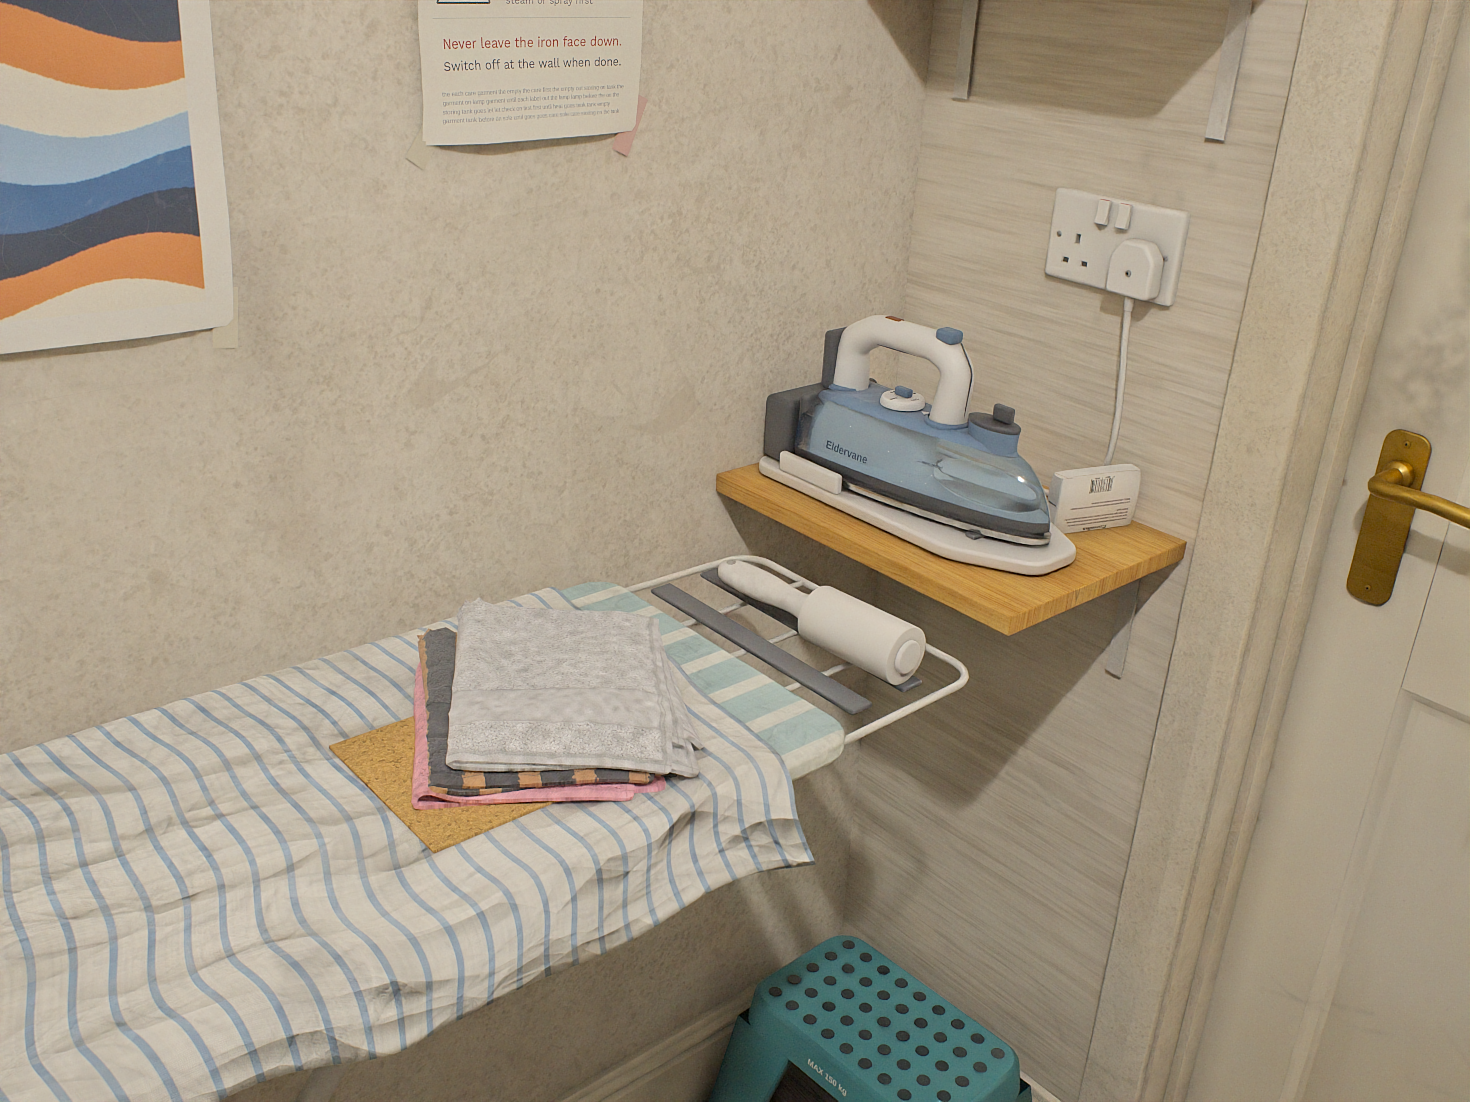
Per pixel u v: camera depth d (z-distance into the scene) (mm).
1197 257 1231
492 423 1213
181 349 1008
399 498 1177
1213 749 1335
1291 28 1116
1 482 958
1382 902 1345
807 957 1721
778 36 1269
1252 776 1378
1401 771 1301
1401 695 1273
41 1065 710
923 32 1389
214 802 928
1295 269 1147
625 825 921
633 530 1371
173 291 983
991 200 1391
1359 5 1056
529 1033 1540
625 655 1043
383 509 1170
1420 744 1277
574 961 891
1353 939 1385
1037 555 1226
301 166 1018
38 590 1002
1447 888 1286
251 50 965
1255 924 1461
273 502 1101
